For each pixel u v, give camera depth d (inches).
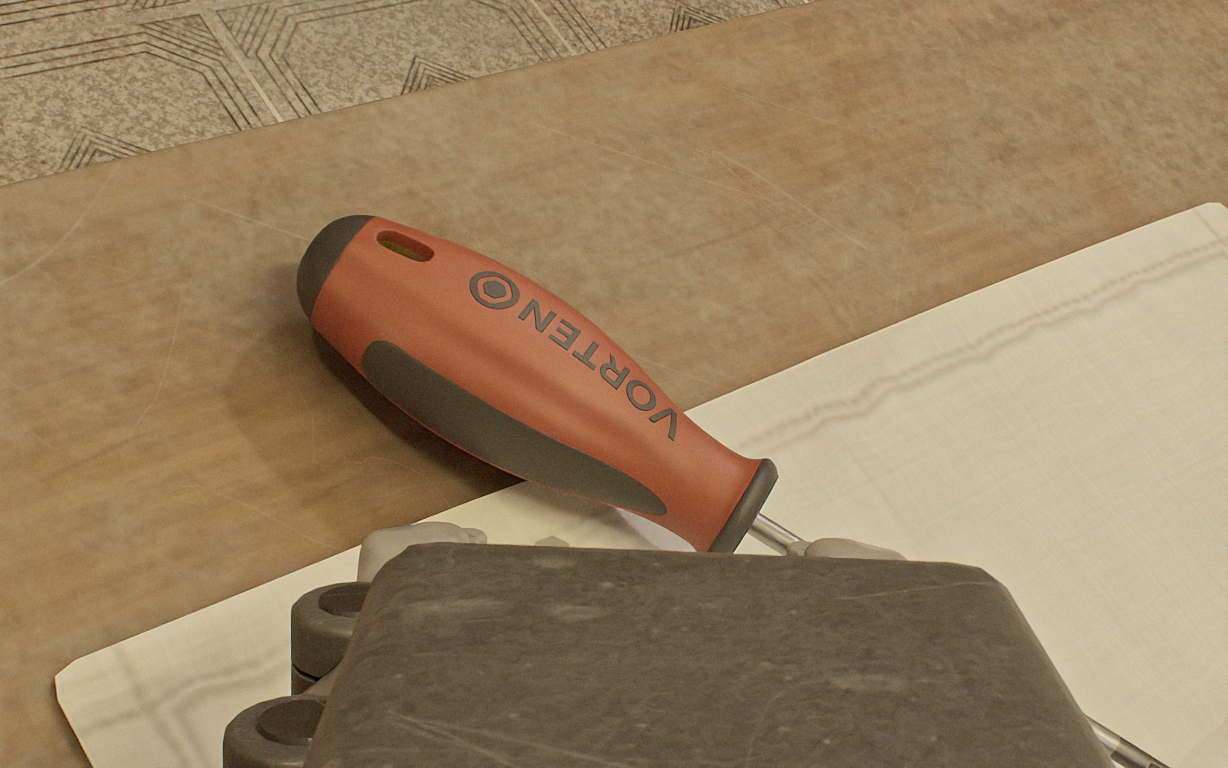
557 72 12.49
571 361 9.48
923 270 12.66
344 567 9.32
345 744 2.46
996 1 15.22
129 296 9.93
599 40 67.36
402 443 10.02
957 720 2.62
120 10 58.91
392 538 7.10
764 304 11.83
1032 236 13.38
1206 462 12.47
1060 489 11.72
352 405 10.05
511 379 9.41
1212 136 15.19
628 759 2.44
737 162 12.62
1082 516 11.64
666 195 12.13
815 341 11.79
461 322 9.42
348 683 2.70
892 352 11.93
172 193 10.51
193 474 9.38
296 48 60.92
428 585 3.05
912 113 13.77
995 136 14.00
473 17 65.42
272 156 10.99
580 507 10.15
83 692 8.37
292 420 9.83
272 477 9.56
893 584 3.16
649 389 9.66
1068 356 12.60
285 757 5.20
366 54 62.05
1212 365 13.15
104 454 9.26
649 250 11.73
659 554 3.27
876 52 14.09
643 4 69.75
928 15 14.69
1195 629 11.40
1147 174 14.47
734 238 12.12
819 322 11.92
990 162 13.76
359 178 11.15
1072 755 2.53
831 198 12.77
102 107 56.01
